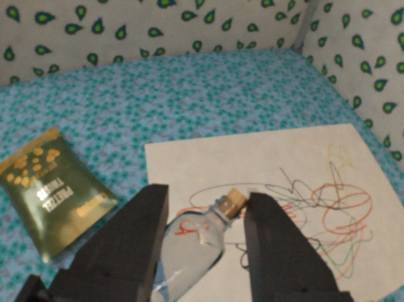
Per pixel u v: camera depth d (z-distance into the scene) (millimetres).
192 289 359
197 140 544
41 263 350
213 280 371
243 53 794
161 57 731
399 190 513
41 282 85
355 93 664
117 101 596
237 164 515
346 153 568
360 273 386
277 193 481
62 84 620
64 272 82
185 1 613
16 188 378
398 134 548
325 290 88
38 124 528
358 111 668
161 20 638
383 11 498
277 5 699
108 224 116
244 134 569
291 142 569
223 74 705
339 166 540
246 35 765
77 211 380
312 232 435
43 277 337
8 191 383
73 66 653
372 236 434
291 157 541
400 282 373
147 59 718
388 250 416
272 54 815
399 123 539
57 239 354
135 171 481
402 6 443
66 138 512
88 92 608
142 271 94
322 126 617
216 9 659
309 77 756
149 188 144
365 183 516
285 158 538
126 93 617
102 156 494
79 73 654
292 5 712
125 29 624
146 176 477
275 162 528
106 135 528
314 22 747
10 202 405
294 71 765
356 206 476
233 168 508
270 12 715
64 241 357
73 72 656
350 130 622
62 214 370
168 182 474
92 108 574
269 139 567
